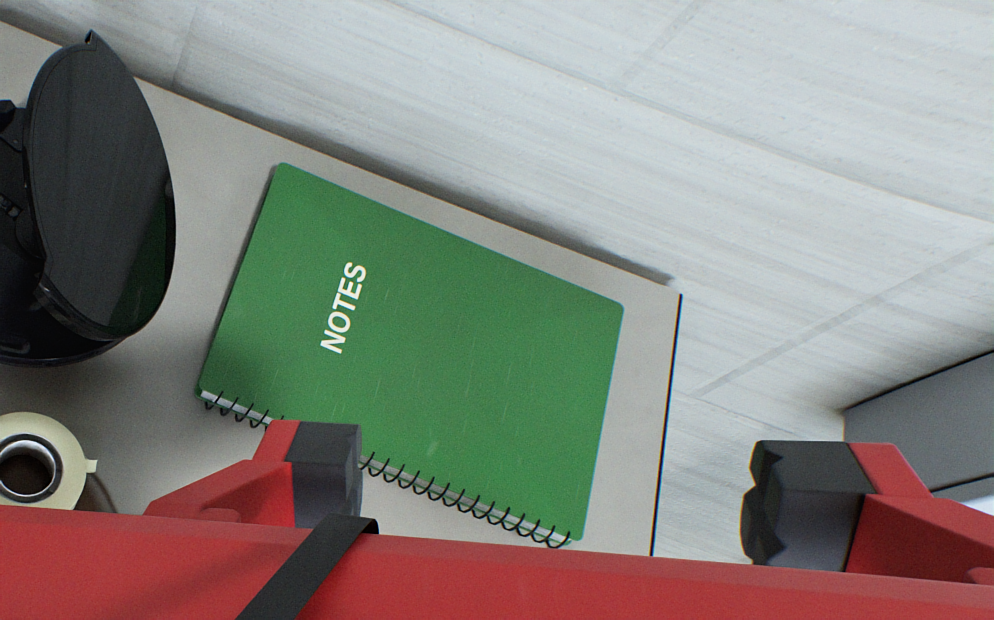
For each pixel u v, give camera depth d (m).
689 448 0.758
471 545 0.112
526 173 0.556
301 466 0.151
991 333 0.576
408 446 0.503
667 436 0.752
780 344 0.628
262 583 0.108
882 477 0.131
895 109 0.468
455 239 0.554
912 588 0.098
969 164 0.486
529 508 0.506
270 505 0.150
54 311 0.418
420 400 0.514
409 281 0.538
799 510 0.132
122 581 0.111
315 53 0.523
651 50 0.470
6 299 0.474
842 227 0.533
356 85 0.534
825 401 0.663
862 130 0.481
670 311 0.584
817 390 0.655
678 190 0.538
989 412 0.571
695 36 0.458
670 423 0.735
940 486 0.581
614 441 0.545
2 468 0.465
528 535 0.505
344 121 0.559
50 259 0.408
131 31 0.545
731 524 0.844
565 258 0.581
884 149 0.487
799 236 0.545
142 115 0.481
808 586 0.099
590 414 0.533
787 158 0.505
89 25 0.550
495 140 0.541
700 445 0.750
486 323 0.539
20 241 0.484
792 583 0.100
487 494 0.503
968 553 0.117
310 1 0.496
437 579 0.105
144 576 0.112
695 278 0.594
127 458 0.481
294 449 0.154
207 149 0.553
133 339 0.504
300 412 0.496
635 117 0.504
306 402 0.499
